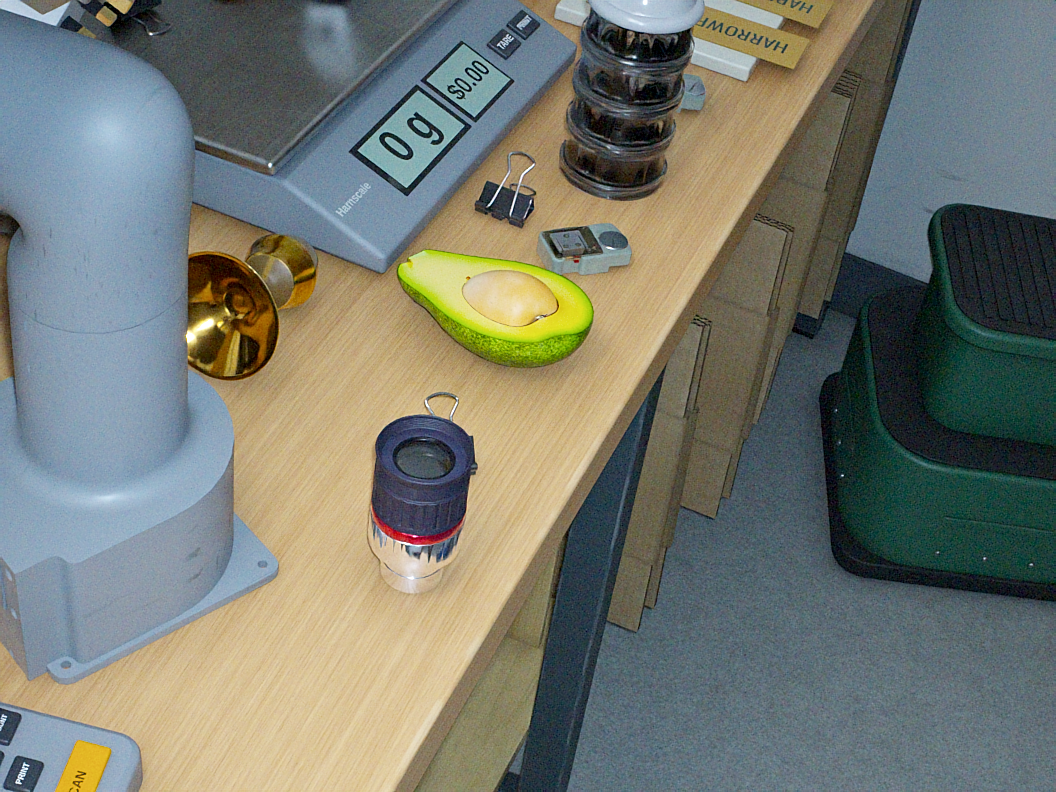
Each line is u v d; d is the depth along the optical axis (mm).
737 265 1737
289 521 922
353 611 891
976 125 2319
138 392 773
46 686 825
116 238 703
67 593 797
